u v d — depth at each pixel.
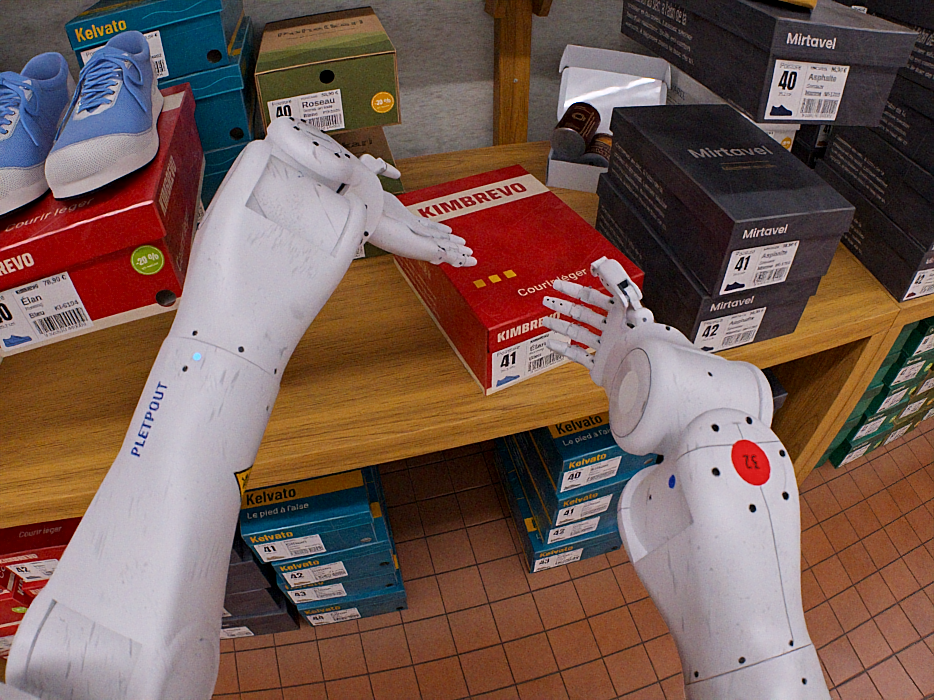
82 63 0.631
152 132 0.511
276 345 0.345
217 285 0.328
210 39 0.677
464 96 1.250
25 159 0.447
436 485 1.609
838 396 1.082
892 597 1.275
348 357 0.848
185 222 0.586
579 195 1.151
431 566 1.440
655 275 0.864
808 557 1.396
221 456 0.304
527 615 1.344
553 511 1.184
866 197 0.962
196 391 0.304
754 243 0.679
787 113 0.555
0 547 0.860
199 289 0.329
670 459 0.339
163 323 0.905
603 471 1.134
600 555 1.452
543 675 1.235
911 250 0.870
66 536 0.890
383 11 1.064
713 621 0.274
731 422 0.323
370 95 0.805
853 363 1.018
